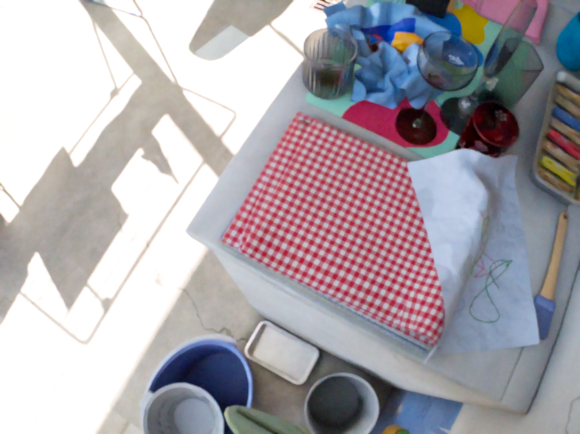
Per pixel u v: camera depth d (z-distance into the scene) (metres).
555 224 0.592
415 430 0.900
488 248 0.580
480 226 0.526
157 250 1.471
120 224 1.503
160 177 1.561
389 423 1.123
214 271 1.447
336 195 0.567
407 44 0.669
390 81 0.629
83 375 1.328
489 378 0.522
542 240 0.584
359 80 0.636
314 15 1.817
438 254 0.524
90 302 1.411
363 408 1.216
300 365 1.344
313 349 1.343
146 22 1.823
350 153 0.587
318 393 1.314
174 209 1.519
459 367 0.529
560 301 0.553
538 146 0.596
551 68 0.692
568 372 0.464
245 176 0.618
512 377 0.522
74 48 1.789
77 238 1.487
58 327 1.381
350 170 0.579
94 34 1.813
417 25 0.657
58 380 1.320
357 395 1.310
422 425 0.878
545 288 0.551
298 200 0.565
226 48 1.753
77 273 1.444
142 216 1.512
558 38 0.668
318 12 1.824
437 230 0.543
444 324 0.494
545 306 0.541
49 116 1.665
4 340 1.359
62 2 1.911
